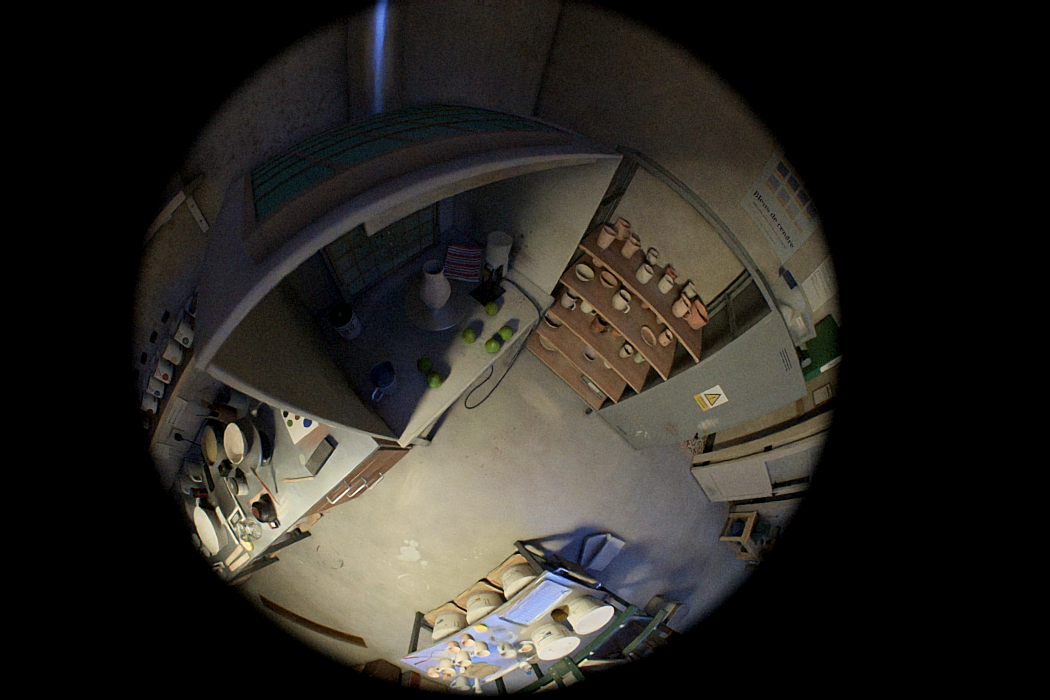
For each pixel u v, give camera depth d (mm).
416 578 926
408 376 812
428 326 834
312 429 607
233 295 83
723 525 1004
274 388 163
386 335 870
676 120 367
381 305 927
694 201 398
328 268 671
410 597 806
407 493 1275
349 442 625
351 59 137
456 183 198
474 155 188
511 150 213
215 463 321
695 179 521
